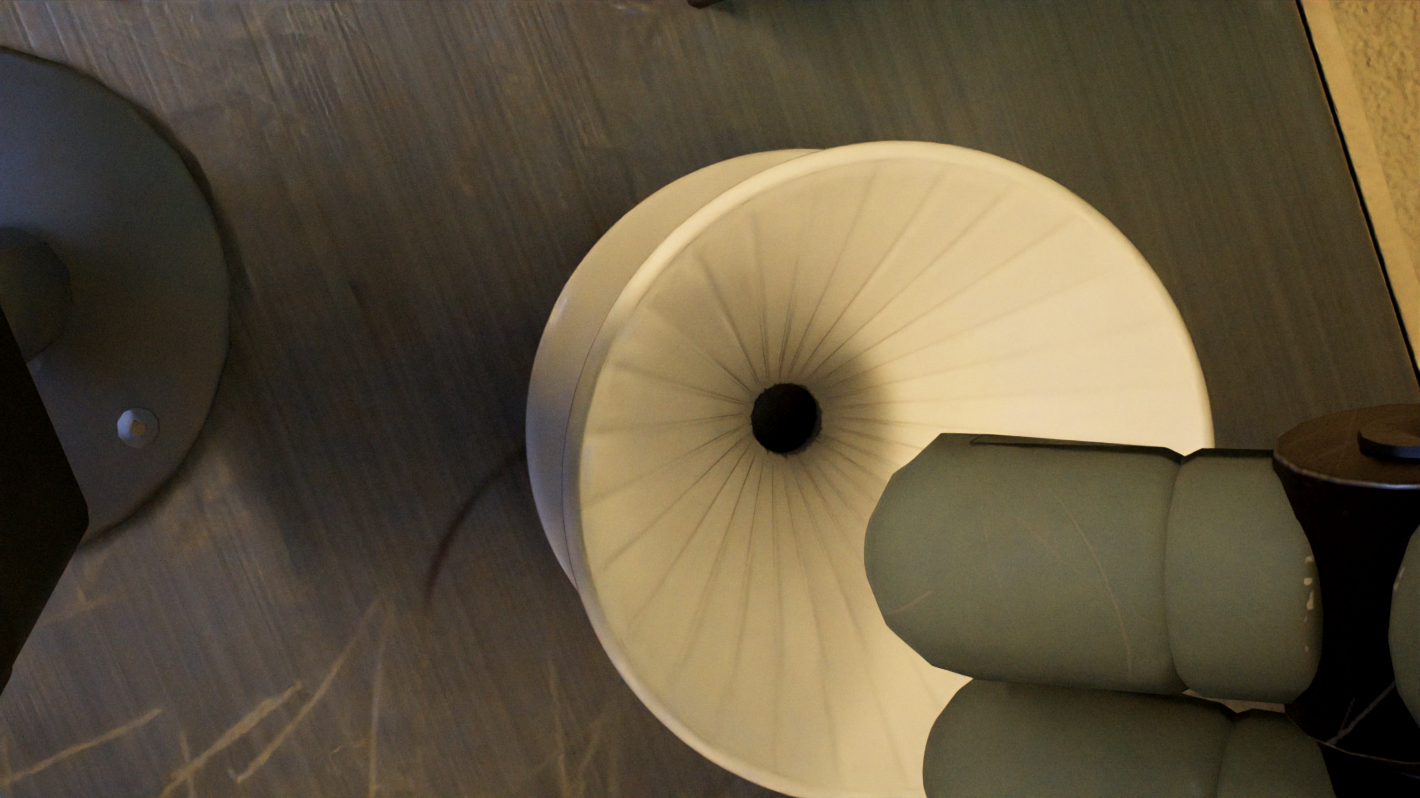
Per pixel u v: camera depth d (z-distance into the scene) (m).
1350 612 0.103
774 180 0.366
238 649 0.472
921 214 0.387
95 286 0.450
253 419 0.467
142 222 0.451
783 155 0.440
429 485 0.475
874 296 0.418
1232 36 0.494
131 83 0.455
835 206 0.380
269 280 0.464
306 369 0.467
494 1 0.465
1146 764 0.120
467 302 0.472
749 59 0.476
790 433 0.487
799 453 0.462
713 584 0.408
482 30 0.466
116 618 0.467
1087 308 0.391
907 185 0.377
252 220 0.462
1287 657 0.106
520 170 0.470
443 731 0.481
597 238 0.475
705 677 0.386
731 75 0.476
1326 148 0.500
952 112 0.485
